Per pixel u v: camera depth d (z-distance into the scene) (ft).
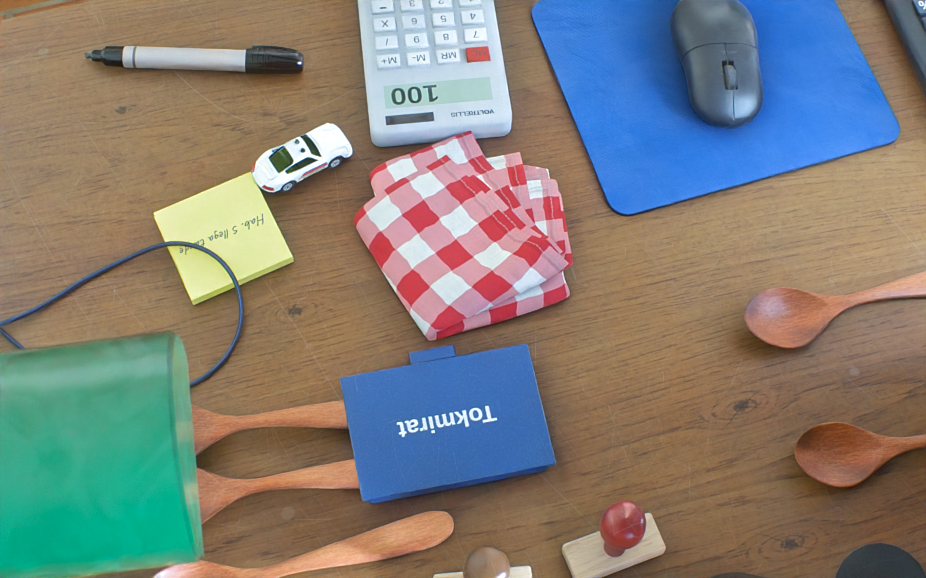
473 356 3.168
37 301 3.262
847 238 3.372
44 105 3.494
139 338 2.032
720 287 3.309
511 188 3.361
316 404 3.109
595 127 3.476
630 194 3.397
